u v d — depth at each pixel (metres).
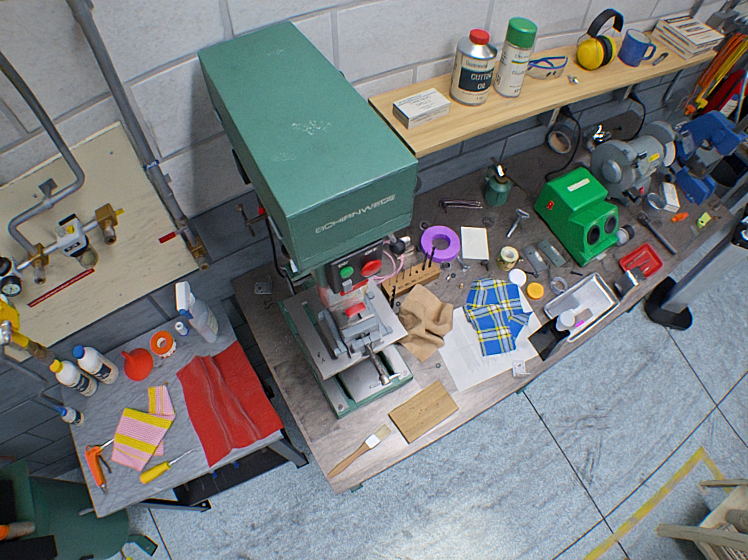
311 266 0.594
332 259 0.605
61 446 1.520
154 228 0.912
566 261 1.296
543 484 1.794
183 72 0.689
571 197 1.220
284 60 0.627
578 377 2.034
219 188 0.971
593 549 1.626
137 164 0.757
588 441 1.880
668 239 1.345
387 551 1.671
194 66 0.691
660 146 1.275
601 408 1.954
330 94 0.584
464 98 0.945
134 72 0.632
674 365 2.043
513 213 1.378
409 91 0.985
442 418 1.061
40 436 1.371
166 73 0.671
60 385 1.138
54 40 0.508
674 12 1.230
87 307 0.974
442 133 0.917
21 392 1.108
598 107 1.539
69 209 0.734
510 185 1.339
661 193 1.431
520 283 1.245
